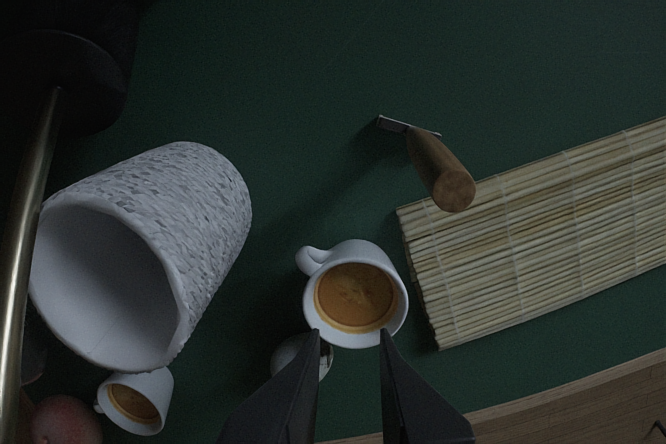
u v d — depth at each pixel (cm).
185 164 22.5
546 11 22.0
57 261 20.0
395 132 25.9
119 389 32.1
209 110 26.4
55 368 37.4
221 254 22.1
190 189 20.9
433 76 24.4
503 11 22.4
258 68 25.1
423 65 24.2
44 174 16.5
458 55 23.8
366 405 34.6
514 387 32.8
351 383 33.8
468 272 28.2
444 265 28.3
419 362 32.4
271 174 27.7
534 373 32.1
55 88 18.1
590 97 23.6
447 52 23.8
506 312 29.0
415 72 24.4
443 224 26.7
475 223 26.8
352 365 33.0
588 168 24.4
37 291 18.3
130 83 26.0
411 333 31.4
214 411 36.6
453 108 25.0
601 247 26.5
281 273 30.4
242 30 24.3
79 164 28.5
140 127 27.1
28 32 15.4
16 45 15.8
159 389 31.8
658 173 23.9
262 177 27.8
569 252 27.0
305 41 24.3
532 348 31.2
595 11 21.5
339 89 25.3
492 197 25.9
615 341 30.4
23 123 20.2
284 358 29.2
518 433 127.1
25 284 14.2
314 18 23.7
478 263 27.9
